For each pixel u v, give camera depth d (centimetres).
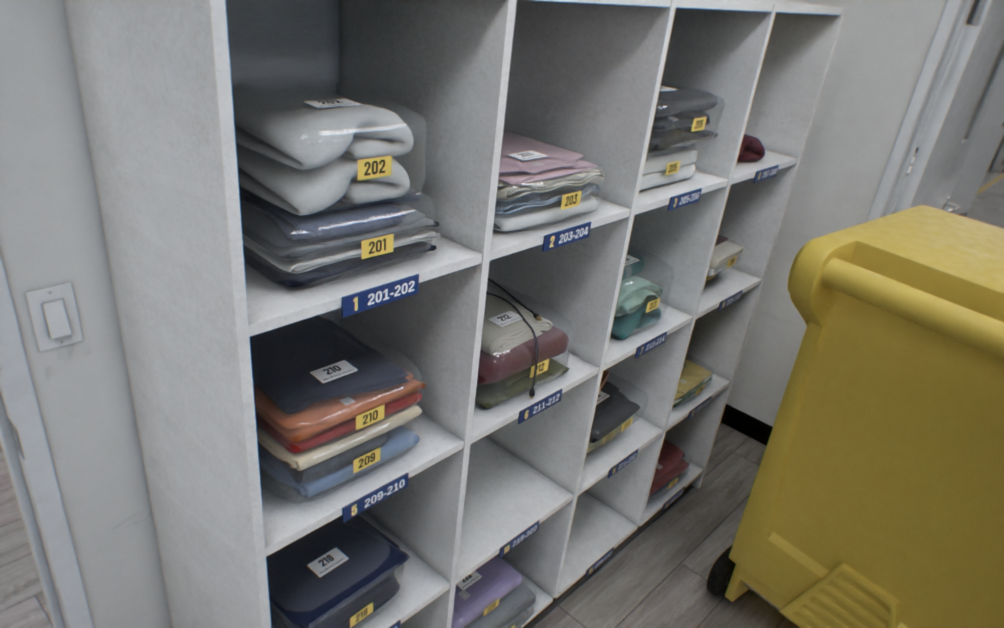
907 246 168.2
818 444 190.6
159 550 153.9
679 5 139.8
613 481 249.5
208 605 140.0
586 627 219.4
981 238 178.4
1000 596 163.0
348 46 134.8
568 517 200.5
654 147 161.5
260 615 120.2
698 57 184.9
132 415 138.0
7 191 107.7
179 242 98.7
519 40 164.9
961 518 165.6
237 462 107.3
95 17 96.6
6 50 100.9
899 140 244.7
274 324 98.4
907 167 250.9
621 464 212.1
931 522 171.4
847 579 191.8
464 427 143.8
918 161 255.4
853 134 254.9
